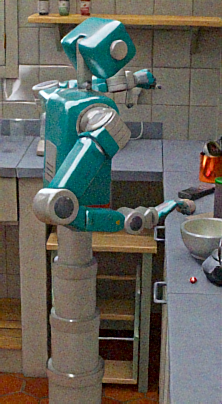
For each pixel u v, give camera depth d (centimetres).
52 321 212.4
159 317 353.8
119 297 352.4
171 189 260.3
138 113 324.0
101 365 219.1
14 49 321.1
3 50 321.5
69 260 206.4
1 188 288.8
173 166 287.8
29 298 302.8
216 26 295.0
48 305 307.8
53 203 176.0
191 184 266.1
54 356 215.6
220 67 316.8
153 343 342.5
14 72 323.9
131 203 339.2
